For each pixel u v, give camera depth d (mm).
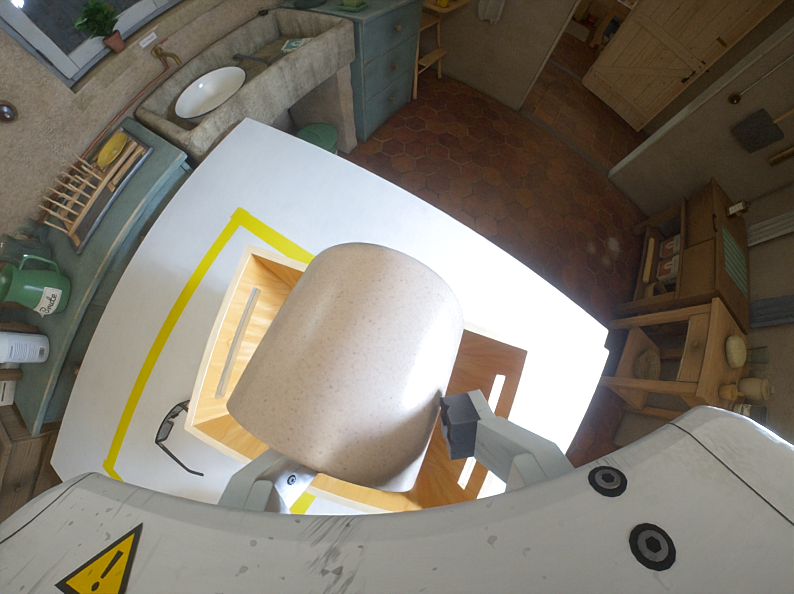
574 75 2044
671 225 1547
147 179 553
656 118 1730
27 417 373
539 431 523
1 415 365
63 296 443
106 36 377
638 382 979
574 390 545
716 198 824
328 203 601
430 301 88
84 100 437
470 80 1760
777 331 556
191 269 552
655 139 1157
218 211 585
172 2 496
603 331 579
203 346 520
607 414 1345
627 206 1685
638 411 1194
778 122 481
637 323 1200
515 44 1265
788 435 370
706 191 914
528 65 1358
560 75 2011
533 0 917
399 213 605
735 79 528
